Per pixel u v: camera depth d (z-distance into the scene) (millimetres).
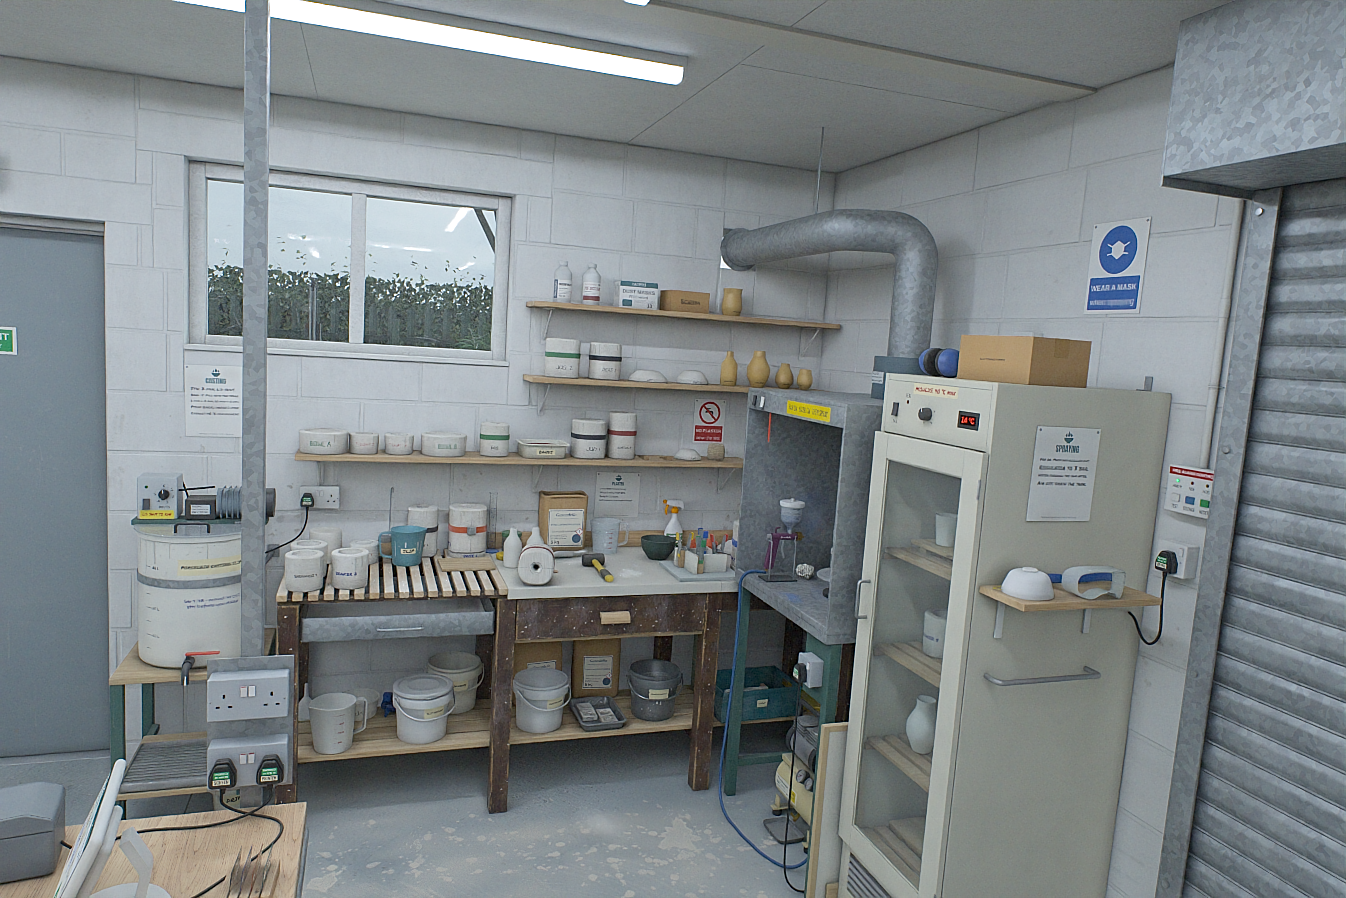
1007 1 1997
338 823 3115
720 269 3891
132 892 1494
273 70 2933
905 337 3027
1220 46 1811
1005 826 2315
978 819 2282
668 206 3774
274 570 3458
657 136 3512
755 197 3896
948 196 3226
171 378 3253
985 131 3035
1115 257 2487
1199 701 2124
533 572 3174
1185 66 1888
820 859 2748
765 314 3985
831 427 3438
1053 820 2367
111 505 3245
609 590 3259
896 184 3546
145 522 3052
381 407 3505
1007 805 2308
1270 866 1977
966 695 2215
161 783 2822
